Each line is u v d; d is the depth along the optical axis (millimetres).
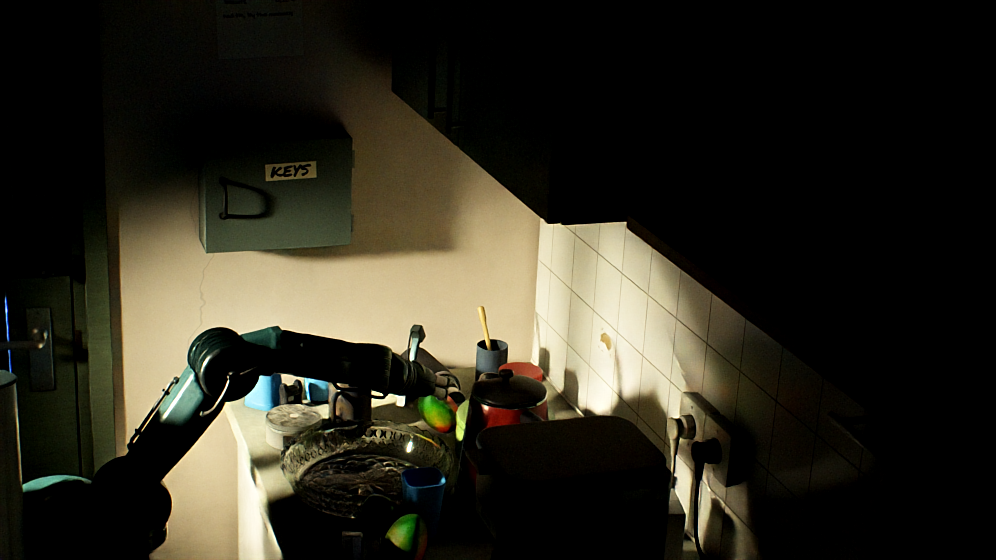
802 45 1571
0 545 2074
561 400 2851
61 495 2254
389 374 2303
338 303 2856
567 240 2797
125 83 2584
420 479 2341
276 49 2652
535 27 2006
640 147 2019
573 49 1939
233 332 2211
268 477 2493
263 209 2658
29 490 2268
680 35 1984
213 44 2613
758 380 2139
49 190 2604
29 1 2490
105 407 2754
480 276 2940
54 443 2760
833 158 1931
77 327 2699
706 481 2317
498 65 2155
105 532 2172
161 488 2174
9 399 2026
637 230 1995
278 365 2199
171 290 2735
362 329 2891
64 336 2700
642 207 2051
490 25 2177
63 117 2601
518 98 2086
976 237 1665
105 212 2634
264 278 2788
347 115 2738
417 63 2542
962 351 1499
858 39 1532
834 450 1958
